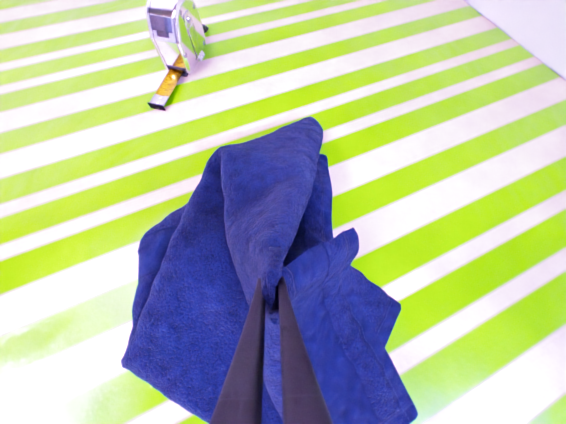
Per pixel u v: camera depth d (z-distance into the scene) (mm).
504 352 169
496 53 308
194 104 255
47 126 237
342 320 162
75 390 153
